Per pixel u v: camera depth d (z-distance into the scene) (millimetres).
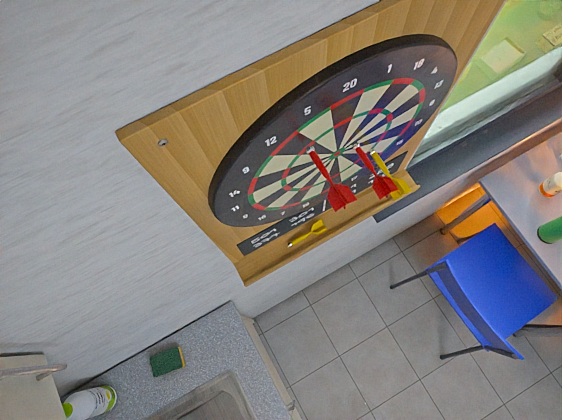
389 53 417
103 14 250
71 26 246
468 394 2045
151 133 353
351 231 1420
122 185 425
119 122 340
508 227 2306
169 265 725
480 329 1543
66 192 385
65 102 293
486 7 472
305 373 2102
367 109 511
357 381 2081
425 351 2115
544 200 1584
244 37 330
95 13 247
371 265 2265
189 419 1384
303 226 920
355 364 2107
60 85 278
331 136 526
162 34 286
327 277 2253
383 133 621
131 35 273
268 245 909
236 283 1169
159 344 1302
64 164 350
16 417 620
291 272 1520
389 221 1696
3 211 362
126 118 340
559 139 1663
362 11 374
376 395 2058
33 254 452
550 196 1572
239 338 1299
